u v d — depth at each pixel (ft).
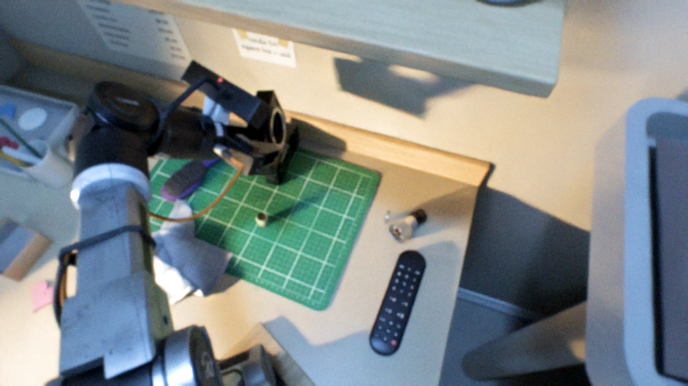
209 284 2.327
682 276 1.241
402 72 2.042
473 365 3.894
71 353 0.758
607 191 1.467
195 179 2.593
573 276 3.302
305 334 2.184
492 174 2.507
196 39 2.366
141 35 2.504
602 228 1.425
